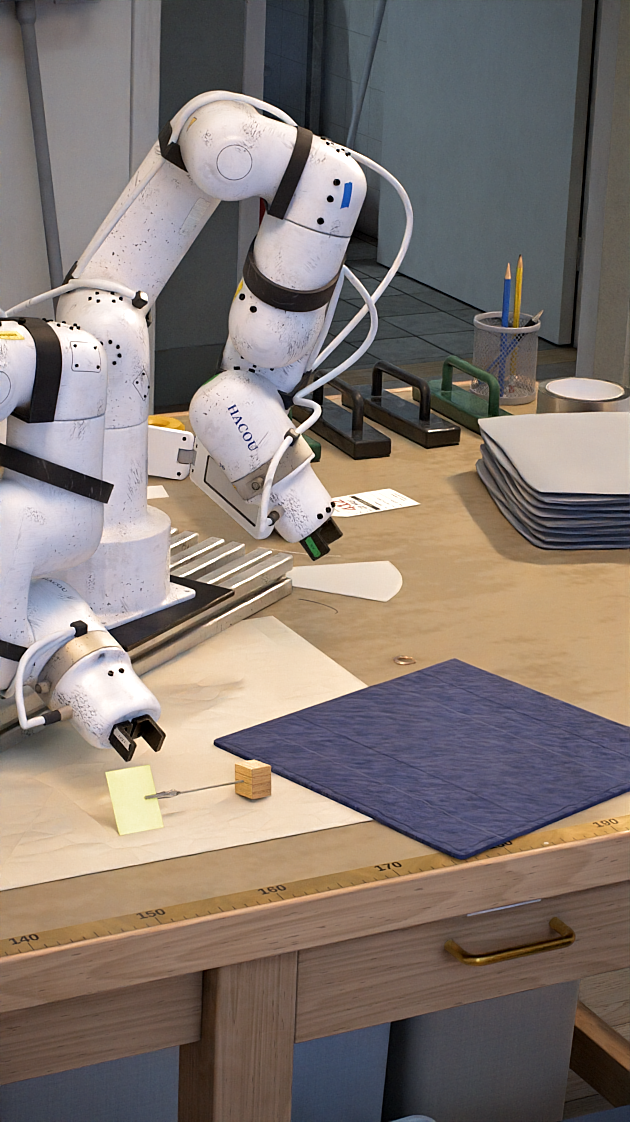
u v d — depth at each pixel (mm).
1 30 4535
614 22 5172
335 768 2221
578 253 6984
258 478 2397
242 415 2385
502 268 7254
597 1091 3272
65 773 2201
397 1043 3143
